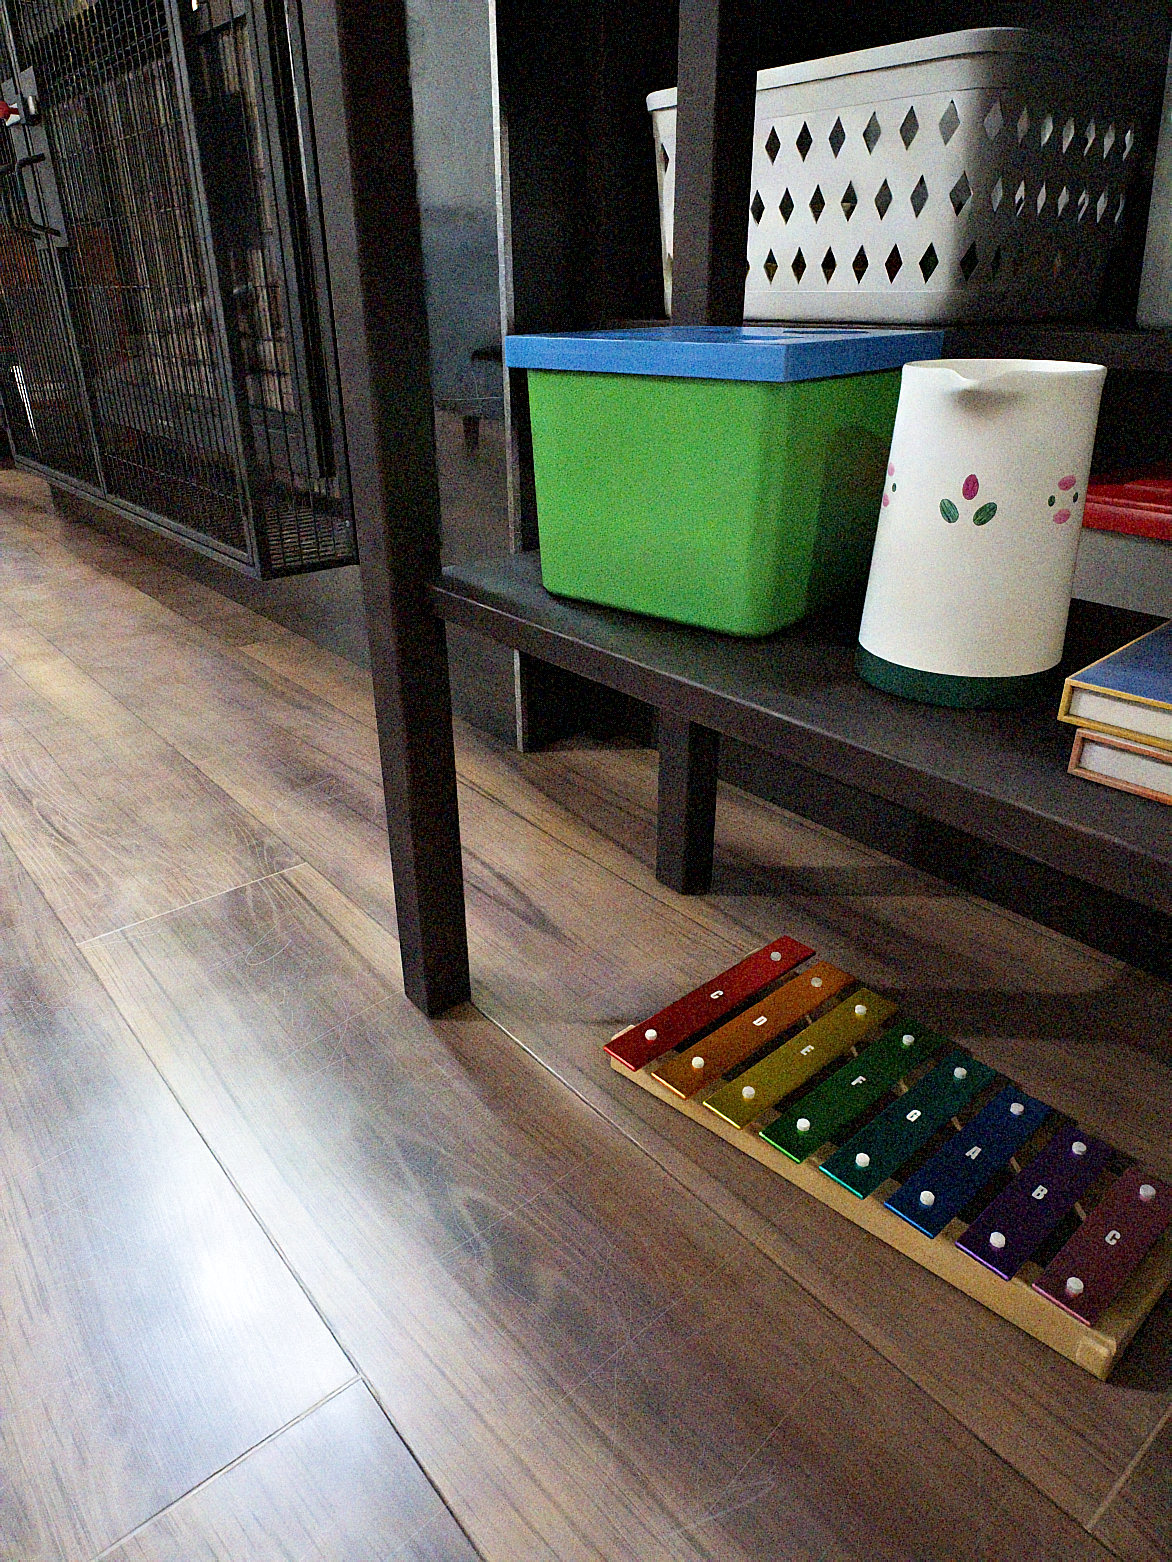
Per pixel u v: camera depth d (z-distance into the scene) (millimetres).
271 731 1144
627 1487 422
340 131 471
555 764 1060
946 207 689
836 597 507
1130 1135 594
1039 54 651
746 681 421
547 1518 411
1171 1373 464
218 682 1288
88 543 1999
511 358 486
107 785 1022
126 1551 401
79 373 1493
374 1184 565
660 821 824
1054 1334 470
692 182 620
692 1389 459
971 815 335
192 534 1318
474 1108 617
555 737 1112
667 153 848
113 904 824
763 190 790
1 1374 467
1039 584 374
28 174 1406
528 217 884
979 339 672
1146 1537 404
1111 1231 491
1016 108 664
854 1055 644
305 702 1224
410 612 573
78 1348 479
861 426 471
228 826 943
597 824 942
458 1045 668
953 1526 408
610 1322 489
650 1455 433
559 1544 403
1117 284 854
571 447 487
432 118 903
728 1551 400
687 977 732
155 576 1765
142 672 1323
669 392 441
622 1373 466
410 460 542
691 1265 517
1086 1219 498
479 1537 405
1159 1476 424
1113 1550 400
